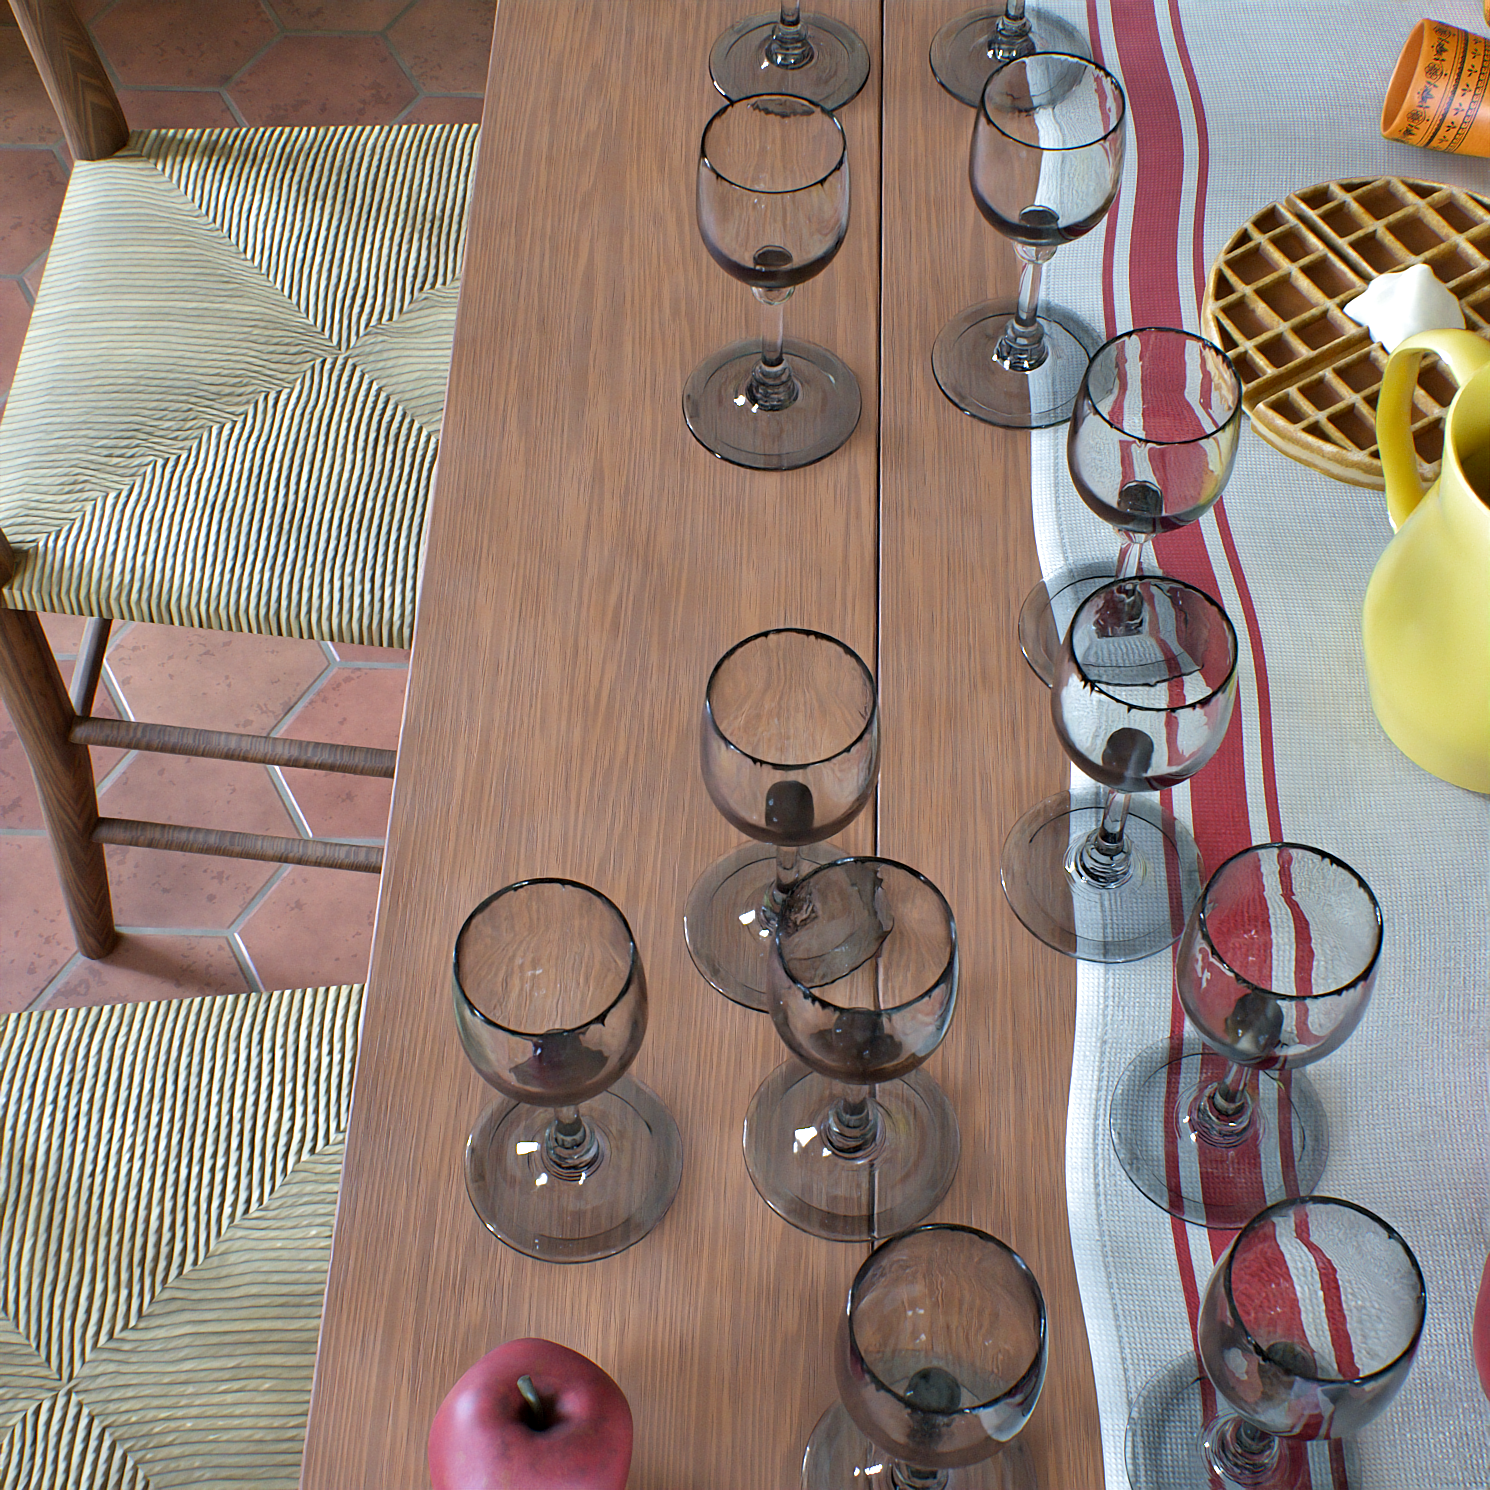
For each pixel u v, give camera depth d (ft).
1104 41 4.033
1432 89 3.750
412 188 5.281
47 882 6.080
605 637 3.390
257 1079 4.143
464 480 3.542
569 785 3.259
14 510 4.830
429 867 3.192
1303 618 3.399
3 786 6.233
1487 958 3.110
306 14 7.803
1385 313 3.592
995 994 3.089
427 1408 2.804
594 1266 2.895
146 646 6.468
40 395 4.993
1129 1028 3.056
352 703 6.367
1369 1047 3.043
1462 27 4.050
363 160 5.337
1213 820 3.220
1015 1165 2.963
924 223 3.819
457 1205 2.937
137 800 6.209
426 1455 2.774
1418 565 3.061
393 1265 2.897
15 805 6.202
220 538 4.775
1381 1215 2.923
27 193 7.376
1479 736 3.091
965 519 3.501
